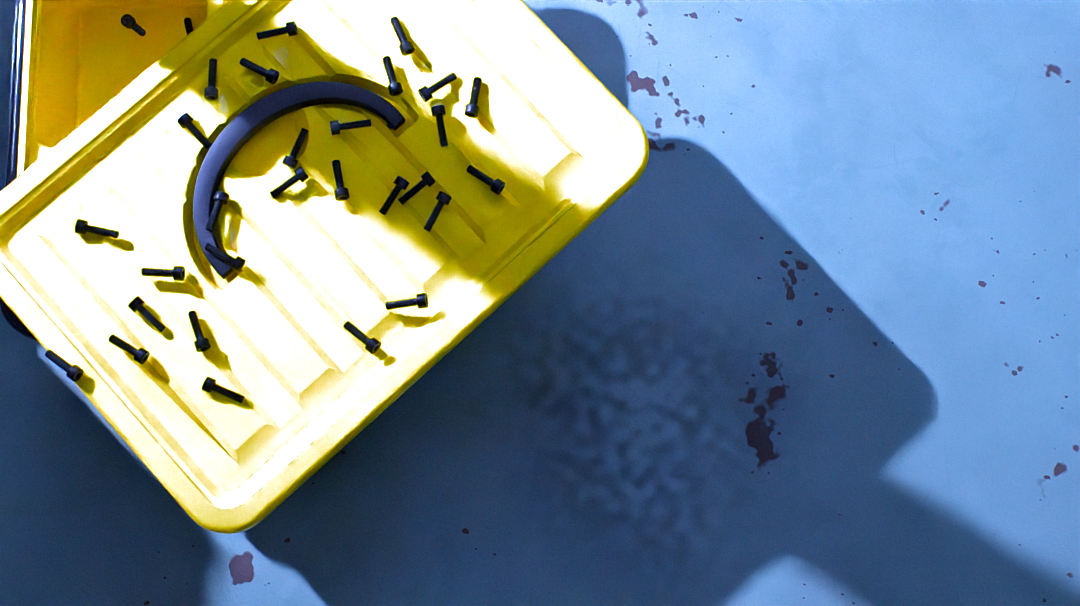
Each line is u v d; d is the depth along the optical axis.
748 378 0.906
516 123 0.775
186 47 0.777
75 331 0.751
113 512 0.882
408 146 0.772
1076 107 0.955
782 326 0.915
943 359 0.910
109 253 0.759
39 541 0.877
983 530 0.882
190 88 0.780
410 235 0.763
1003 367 0.909
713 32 0.968
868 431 0.898
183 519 0.881
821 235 0.931
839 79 0.959
